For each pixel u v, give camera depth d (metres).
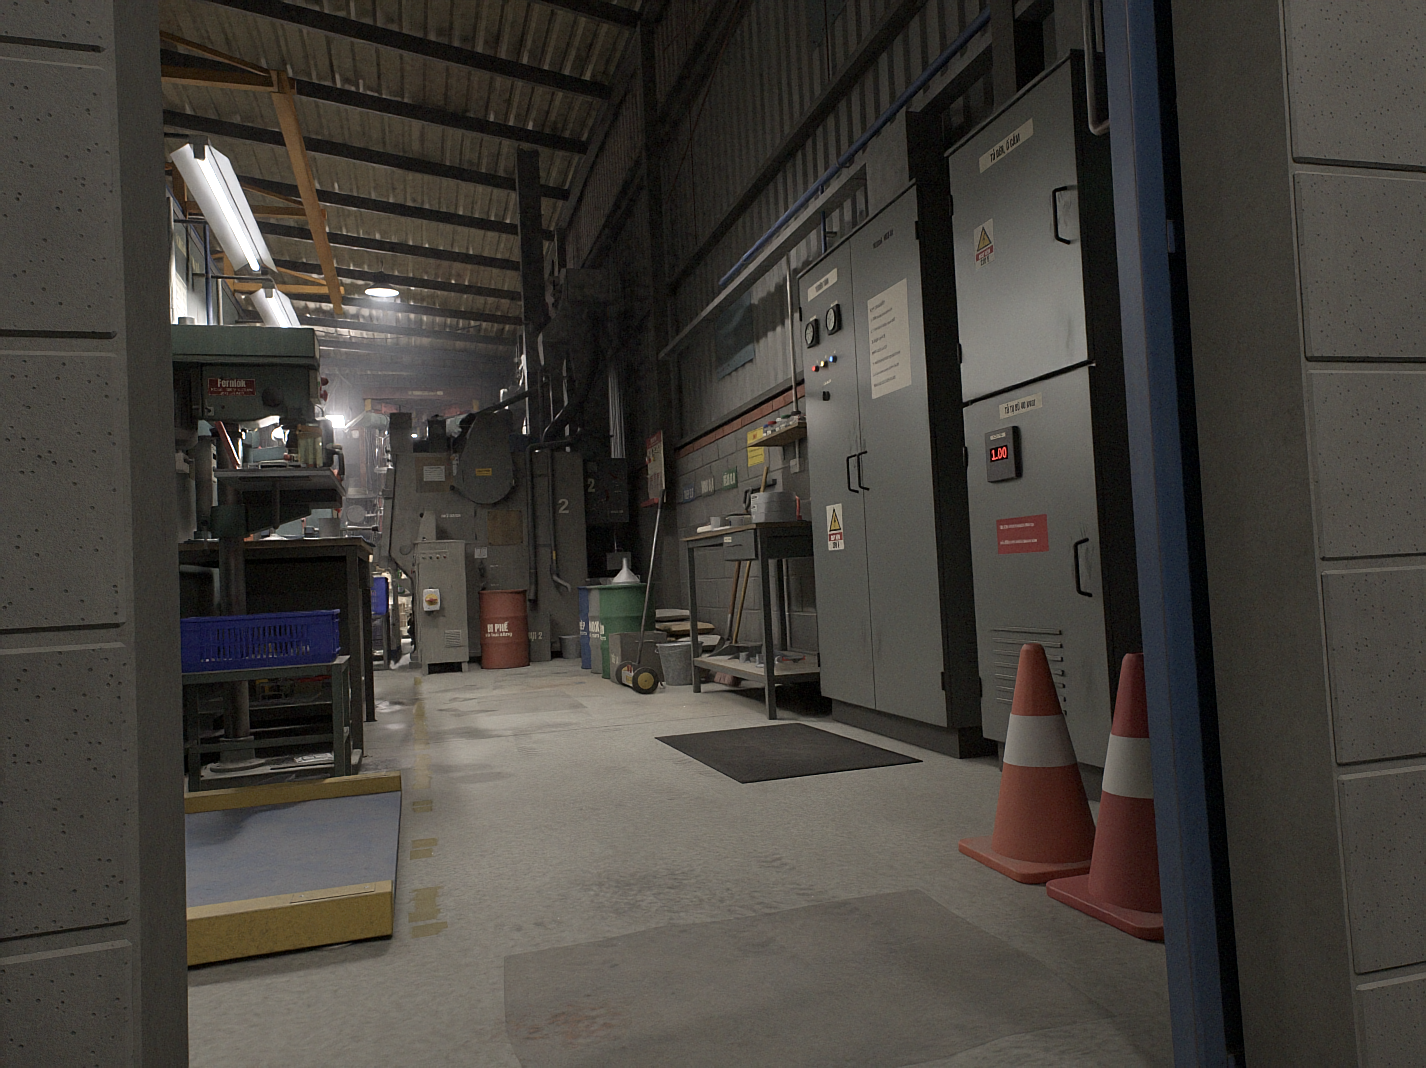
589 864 2.238
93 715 0.692
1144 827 1.743
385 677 7.466
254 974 1.697
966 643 3.253
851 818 2.532
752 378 6.443
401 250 13.560
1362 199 1.043
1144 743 1.771
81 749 0.689
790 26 5.590
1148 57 1.190
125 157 0.733
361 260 14.180
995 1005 1.430
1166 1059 1.261
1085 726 2.552
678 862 2.218
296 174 4.044
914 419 3.349
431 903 2.019
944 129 4.064
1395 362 1.052
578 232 12.517
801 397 5.344
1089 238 2.512
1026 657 2.115
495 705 5.330
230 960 1.769
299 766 3.457
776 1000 1.480
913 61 4.282
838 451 3.951
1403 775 1.020
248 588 4.429
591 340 9.055
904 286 3.383
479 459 8.294
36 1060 0.671
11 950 0.674
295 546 3.826
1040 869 1.973
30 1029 0.671
